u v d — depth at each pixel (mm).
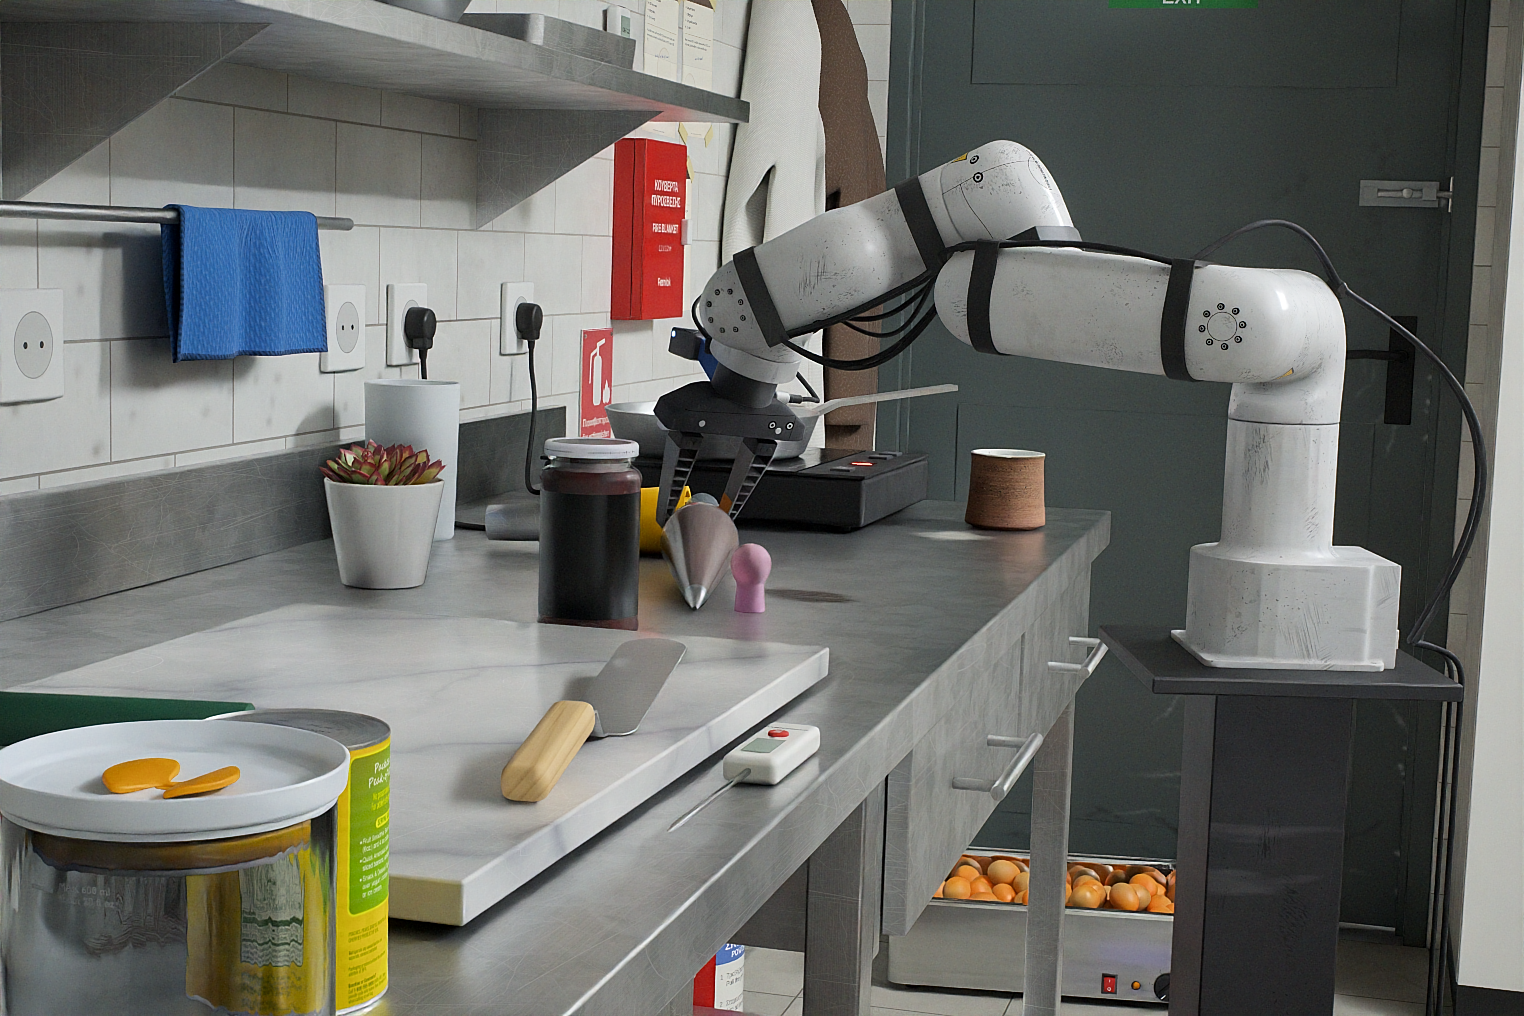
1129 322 1531
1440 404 3796
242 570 1900
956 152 4020
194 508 1870
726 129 3408
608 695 1255
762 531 2274
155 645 1414
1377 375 3864
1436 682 1541
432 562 1982
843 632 1683
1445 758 1658
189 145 1874
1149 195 3936
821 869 1492
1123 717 4044
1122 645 1651
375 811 827
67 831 667
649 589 1865
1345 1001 3601
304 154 2076
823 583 1930
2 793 677
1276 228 3884
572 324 2802
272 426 2047
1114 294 1536
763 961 3711
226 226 1828
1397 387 3853
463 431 2419
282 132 2031
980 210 1697
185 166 1870
